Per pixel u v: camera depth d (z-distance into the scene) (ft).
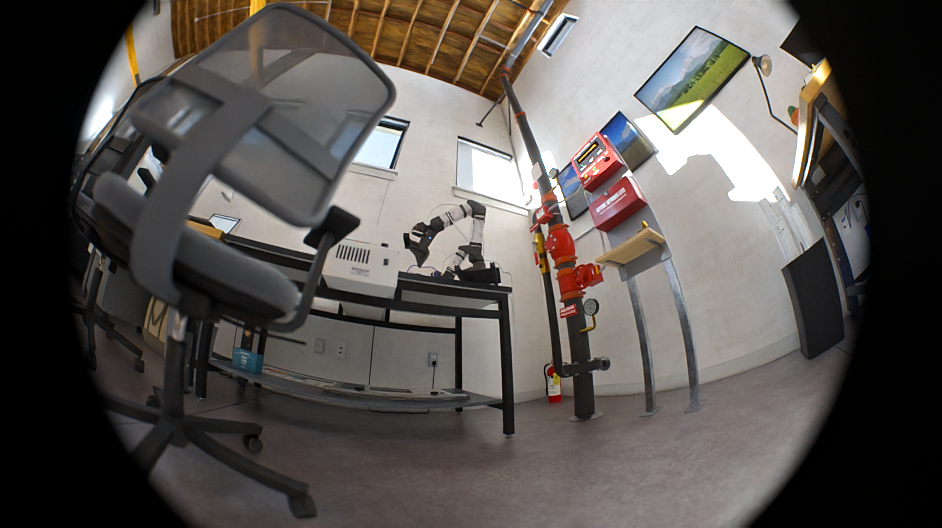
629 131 4.629
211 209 3.755
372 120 1.531
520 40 8.234
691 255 2.990
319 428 2.010
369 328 4.658
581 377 3.112
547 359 6.045
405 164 7.555
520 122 7.015
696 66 2.335
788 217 0.896
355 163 6.544
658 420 1.616
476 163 9.471
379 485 1.053
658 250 2.673
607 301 4.790
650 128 4.038
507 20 9.262
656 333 3.352
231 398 1.586
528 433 2.551
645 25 3.395
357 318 4.276
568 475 1.154
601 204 3.542
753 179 1.691
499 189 9.196
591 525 0.432
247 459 0.445
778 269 1.171
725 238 2.308
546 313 6.776
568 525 0.501
